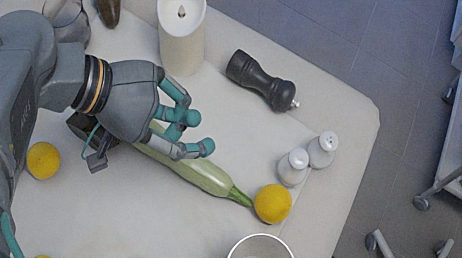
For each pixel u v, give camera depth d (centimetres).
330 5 178.4
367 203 149.6
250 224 73.3
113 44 83.1
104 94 48.3
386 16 179.5
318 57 168.7
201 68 82.8
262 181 76.1
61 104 47.2
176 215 72.7
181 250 70.7
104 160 55.0
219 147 77.6
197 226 72.4
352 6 179.4
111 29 84.2
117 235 70.5
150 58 82.7
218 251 71.2
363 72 168.3
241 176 76.1
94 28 84.0
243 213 73.8
